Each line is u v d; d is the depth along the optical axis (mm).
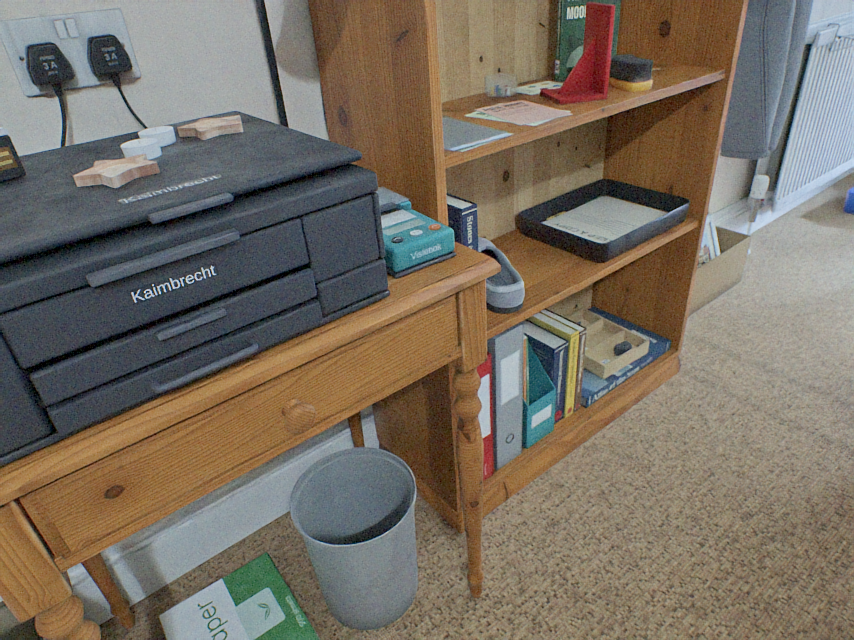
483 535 1206
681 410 1480
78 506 512
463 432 864
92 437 494
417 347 706
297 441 649
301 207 538
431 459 1185
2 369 436
